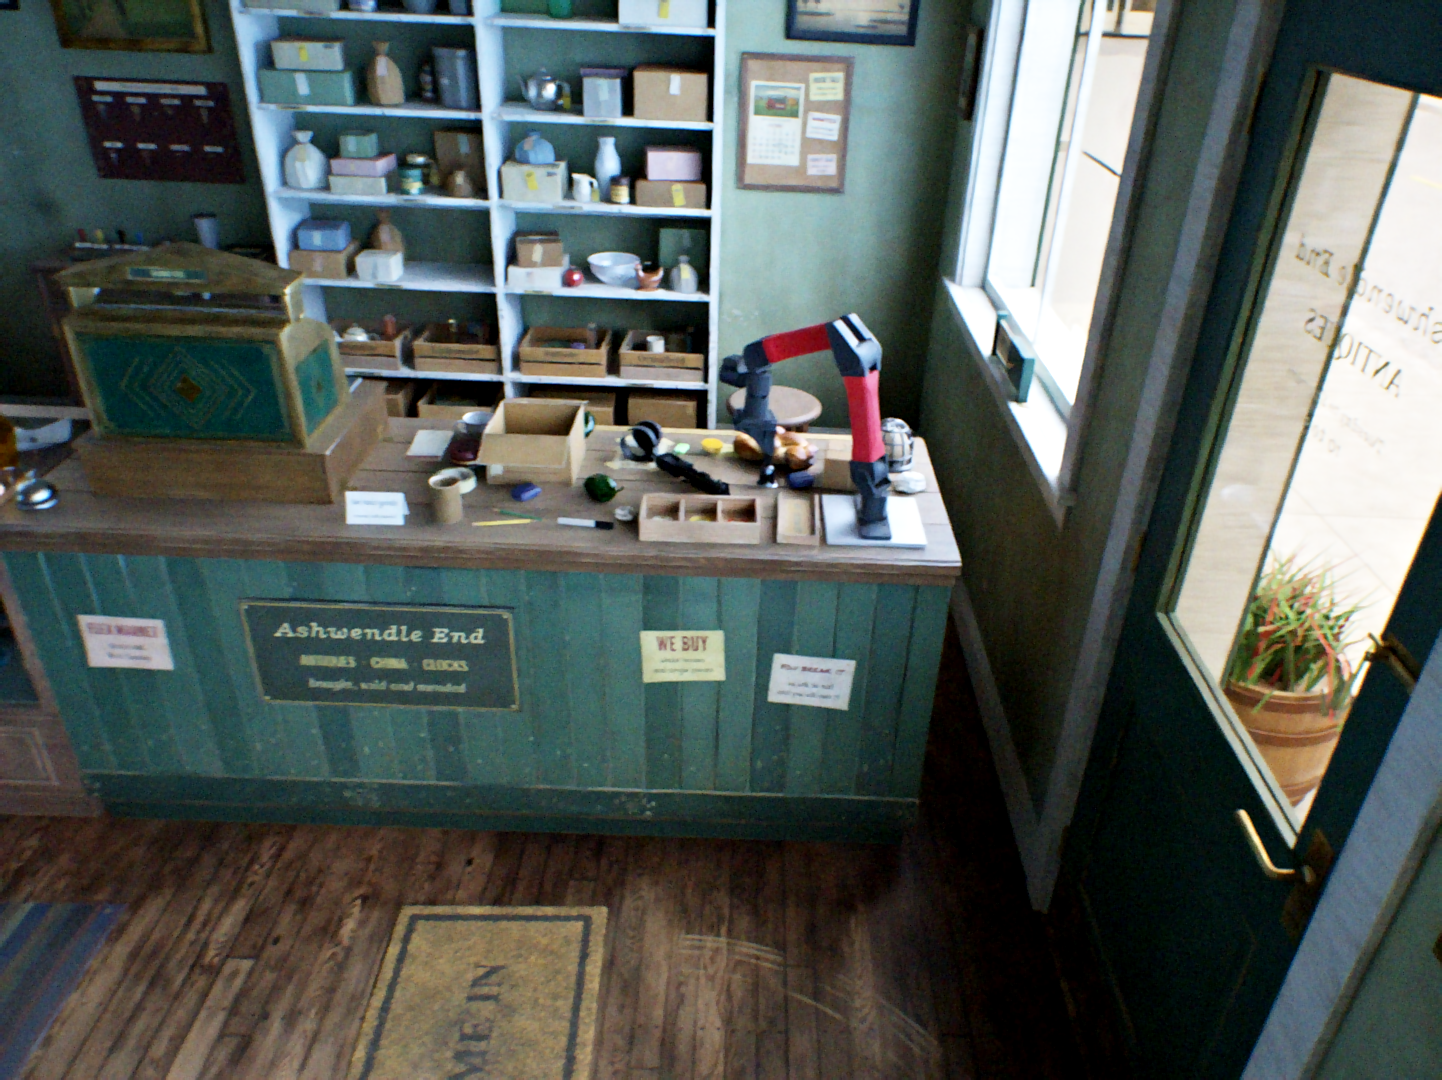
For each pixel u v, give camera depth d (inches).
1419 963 47.19
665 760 103.36
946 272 166.90
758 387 95.60
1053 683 102.66
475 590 93.55
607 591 93.46
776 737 101.84
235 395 89.79
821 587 93.26
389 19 143.87
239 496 94.25
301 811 108.62
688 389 177.74
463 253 173.30
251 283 86.04
